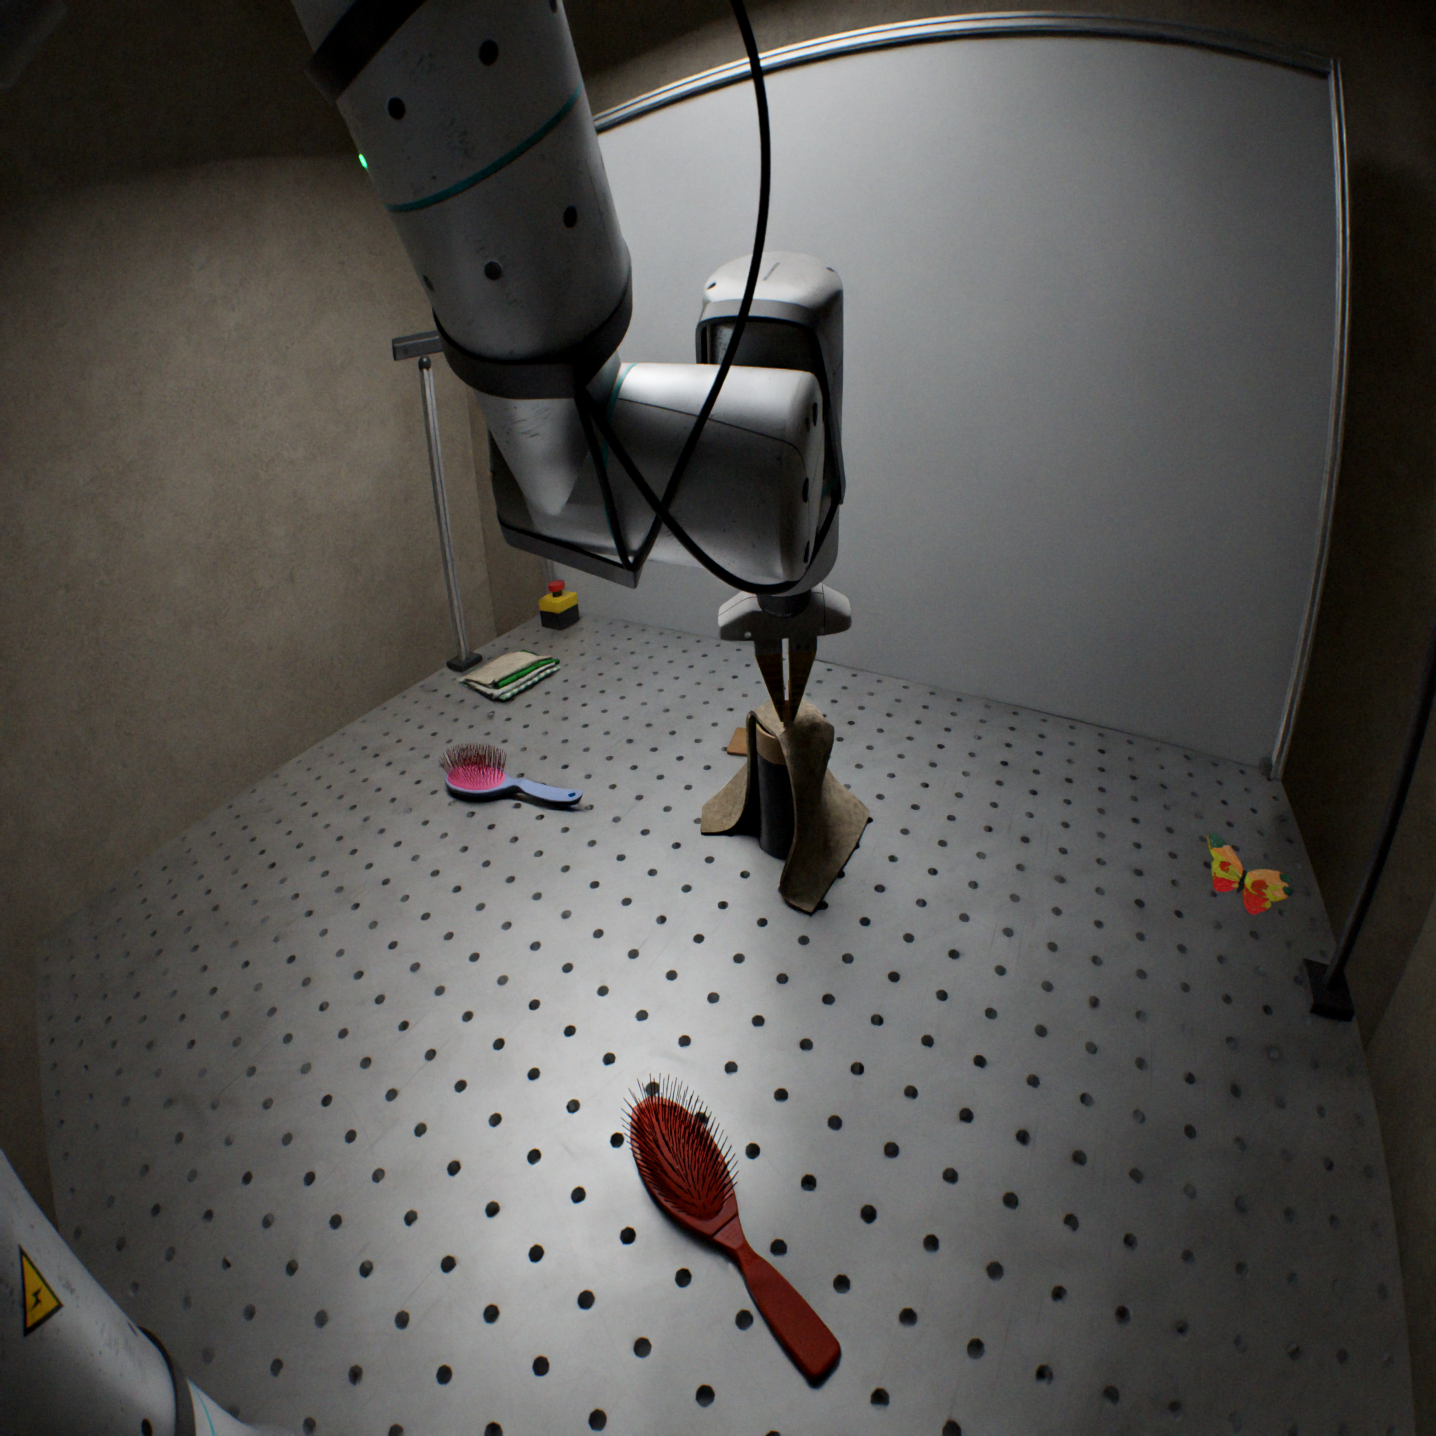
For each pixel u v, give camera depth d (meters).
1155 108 0.581
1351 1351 0.198
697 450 0.324
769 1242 0.383
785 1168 0.428
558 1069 0.505
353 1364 0.289
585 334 0.273
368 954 0.608
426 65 0.159
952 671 1.034
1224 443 0.684
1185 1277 0.300
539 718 1.045
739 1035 0.531
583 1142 0.449
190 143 0.820
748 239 0.975
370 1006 0.550
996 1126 0.433
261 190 1.015
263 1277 0.319
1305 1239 0.279
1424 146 0.392
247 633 1.229
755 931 0.633
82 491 0.806
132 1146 0.366
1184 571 0.772
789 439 0.311
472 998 0.566
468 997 0.567
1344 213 0.460
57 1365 0.082
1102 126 0.633
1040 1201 0.377
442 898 0.685
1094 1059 0.464
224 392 1.070
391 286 1.401
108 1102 0.392
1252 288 0.592
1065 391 0.795
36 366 0.646
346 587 1.462
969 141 0.741
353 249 1.276
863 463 1.005
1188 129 0.566
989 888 0.654
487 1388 0.296
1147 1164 0.377
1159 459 0.747
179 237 0.872
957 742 0.908
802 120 0.854
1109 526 0.819
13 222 0.503
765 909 0.658
